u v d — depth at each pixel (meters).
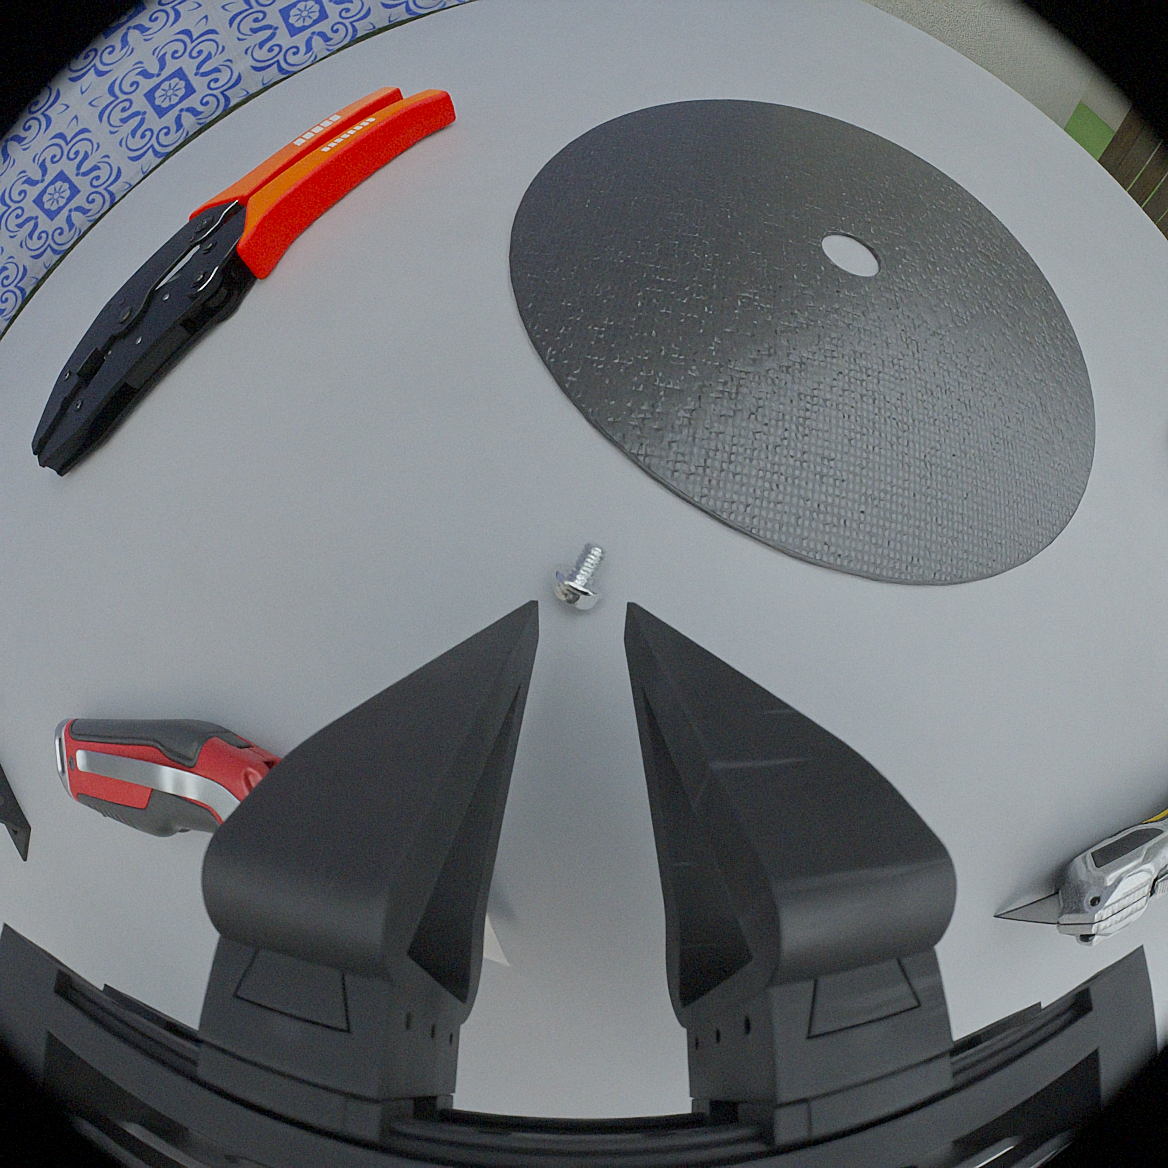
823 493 0.127
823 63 0.177
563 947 0.112
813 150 0.154
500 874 0.117
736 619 0.124
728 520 0.127
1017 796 0.110
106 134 0.144
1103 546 0.120
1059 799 0.108
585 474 0.133
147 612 0.135
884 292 0.138
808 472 0.128
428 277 0.149
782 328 0.136
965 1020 0.096
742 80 0.170
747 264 0.141
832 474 0.127
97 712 0.130
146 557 0.138
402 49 0.199
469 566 0.130
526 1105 0.102
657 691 0.082
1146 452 0.125
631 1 0.203
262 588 0.133
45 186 0.135
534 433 0.136
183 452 0.144
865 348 0.134
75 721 0.113
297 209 0.148
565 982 0.110
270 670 0.129
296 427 0.142
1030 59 0.459
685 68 0.173
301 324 0.150
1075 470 0.123
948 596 0.122
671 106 0.162
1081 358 0.131
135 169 0.192
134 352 0.134
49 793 0.125
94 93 0.103
